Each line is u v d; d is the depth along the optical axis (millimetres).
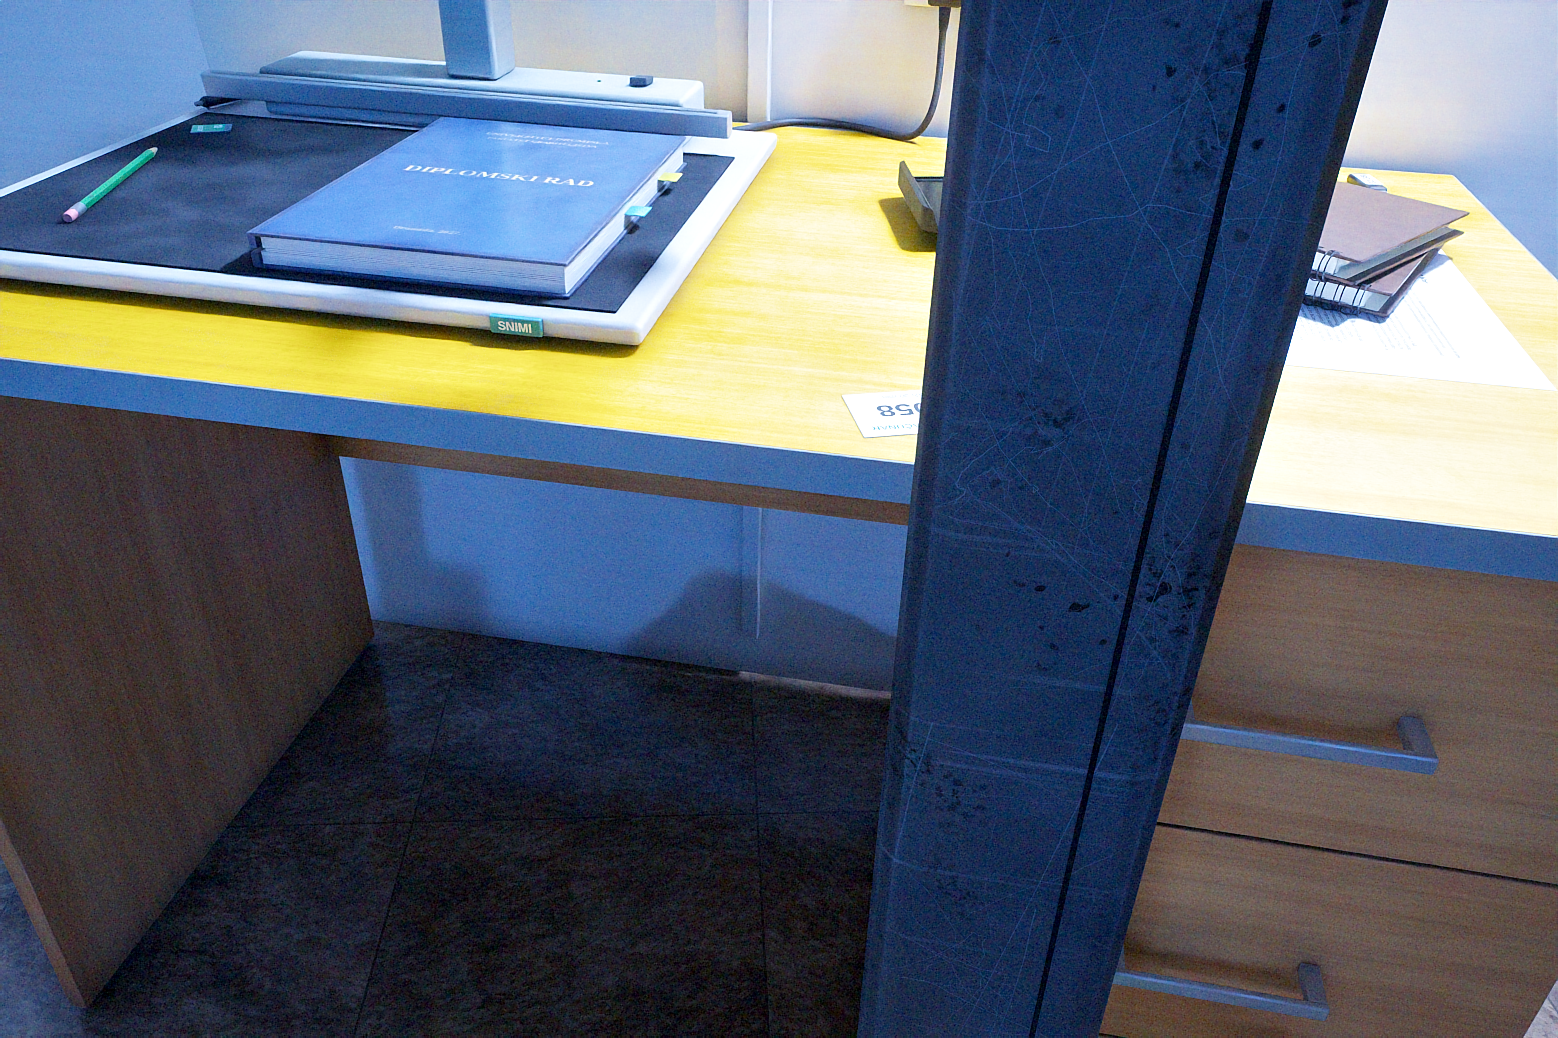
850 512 1381
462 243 769
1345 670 675
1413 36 1083
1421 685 672
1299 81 108
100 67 1331
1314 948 794
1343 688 682
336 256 776
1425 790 709
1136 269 119
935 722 155
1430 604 644
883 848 172
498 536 1579
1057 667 147
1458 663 660
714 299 823
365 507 1594
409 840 1361
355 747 1484
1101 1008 182
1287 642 673
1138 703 147
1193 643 143
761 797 1431
